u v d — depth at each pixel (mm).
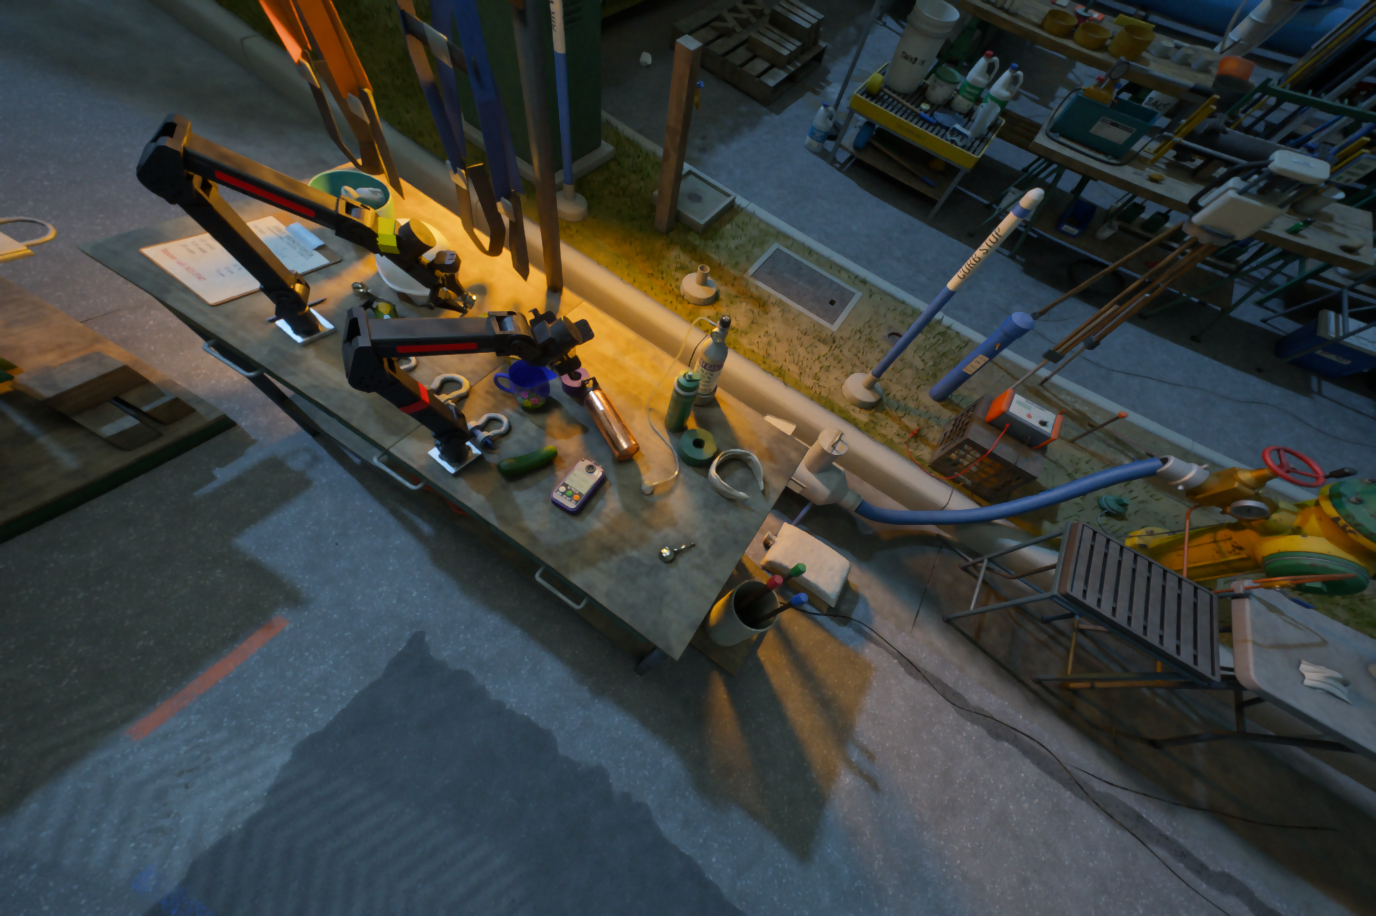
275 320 1274
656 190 2918
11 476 1704
